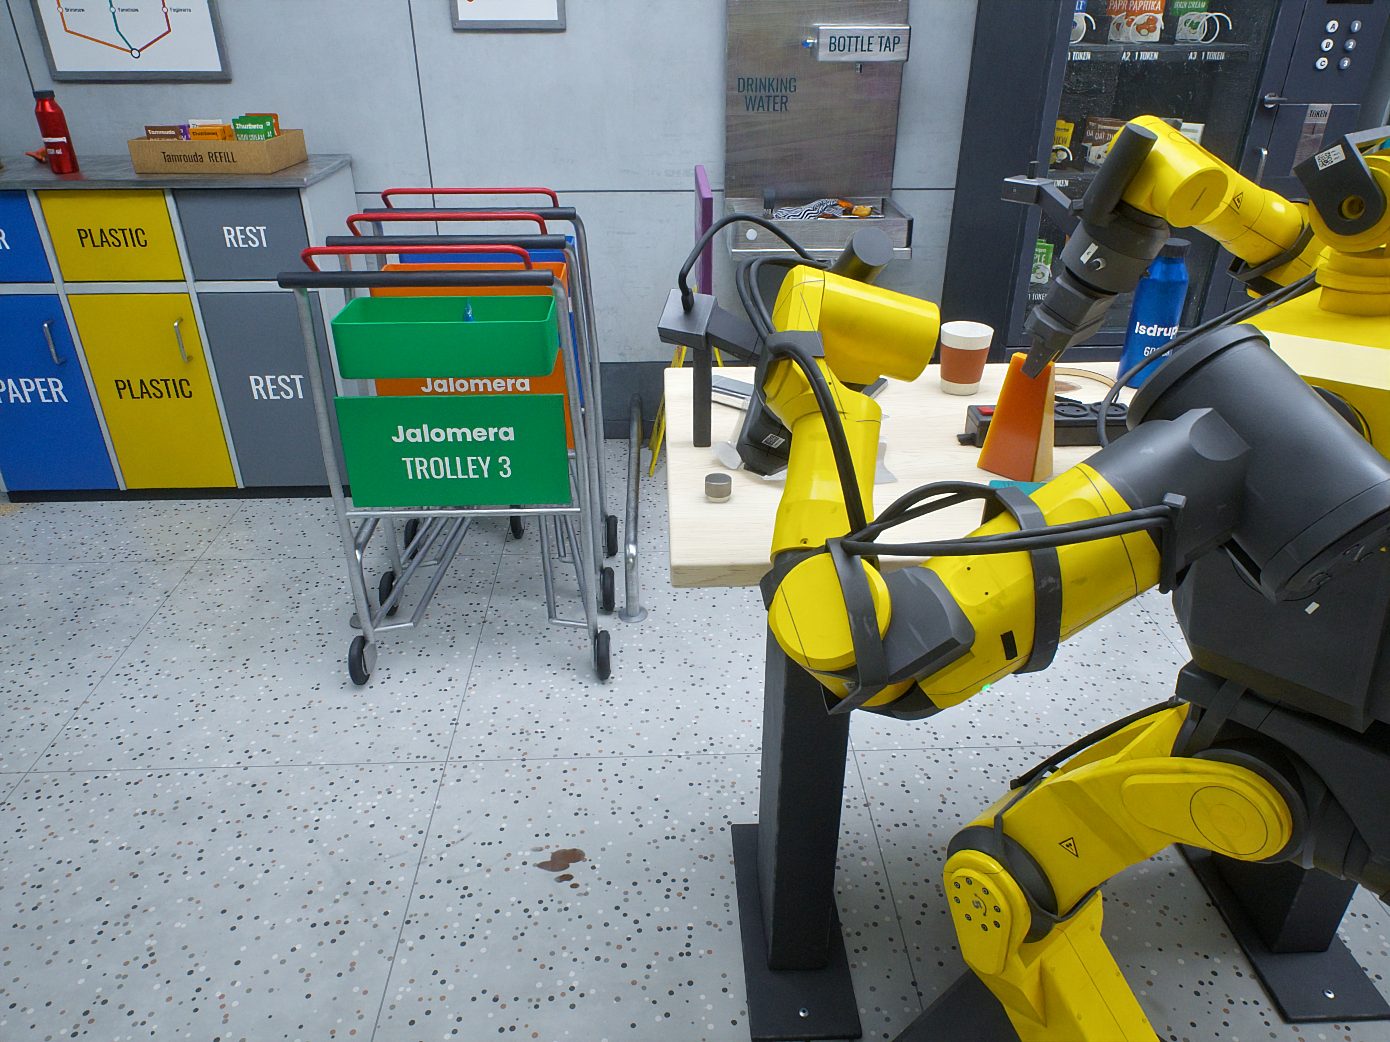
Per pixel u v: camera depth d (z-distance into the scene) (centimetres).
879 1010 161.8
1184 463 57.9
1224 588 76.6
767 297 321.5
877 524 62.9
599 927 176.2
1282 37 246.3
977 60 303.3
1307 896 162.9
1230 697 84.0
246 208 279.7
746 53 303.7
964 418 139.0
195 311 292.6
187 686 237.3
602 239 334.2
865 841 194.1
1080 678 240.3
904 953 171.4
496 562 289.2
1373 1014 159.7
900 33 289.2
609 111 314.9
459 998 163.7
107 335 295.0
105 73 302.4
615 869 187.8
